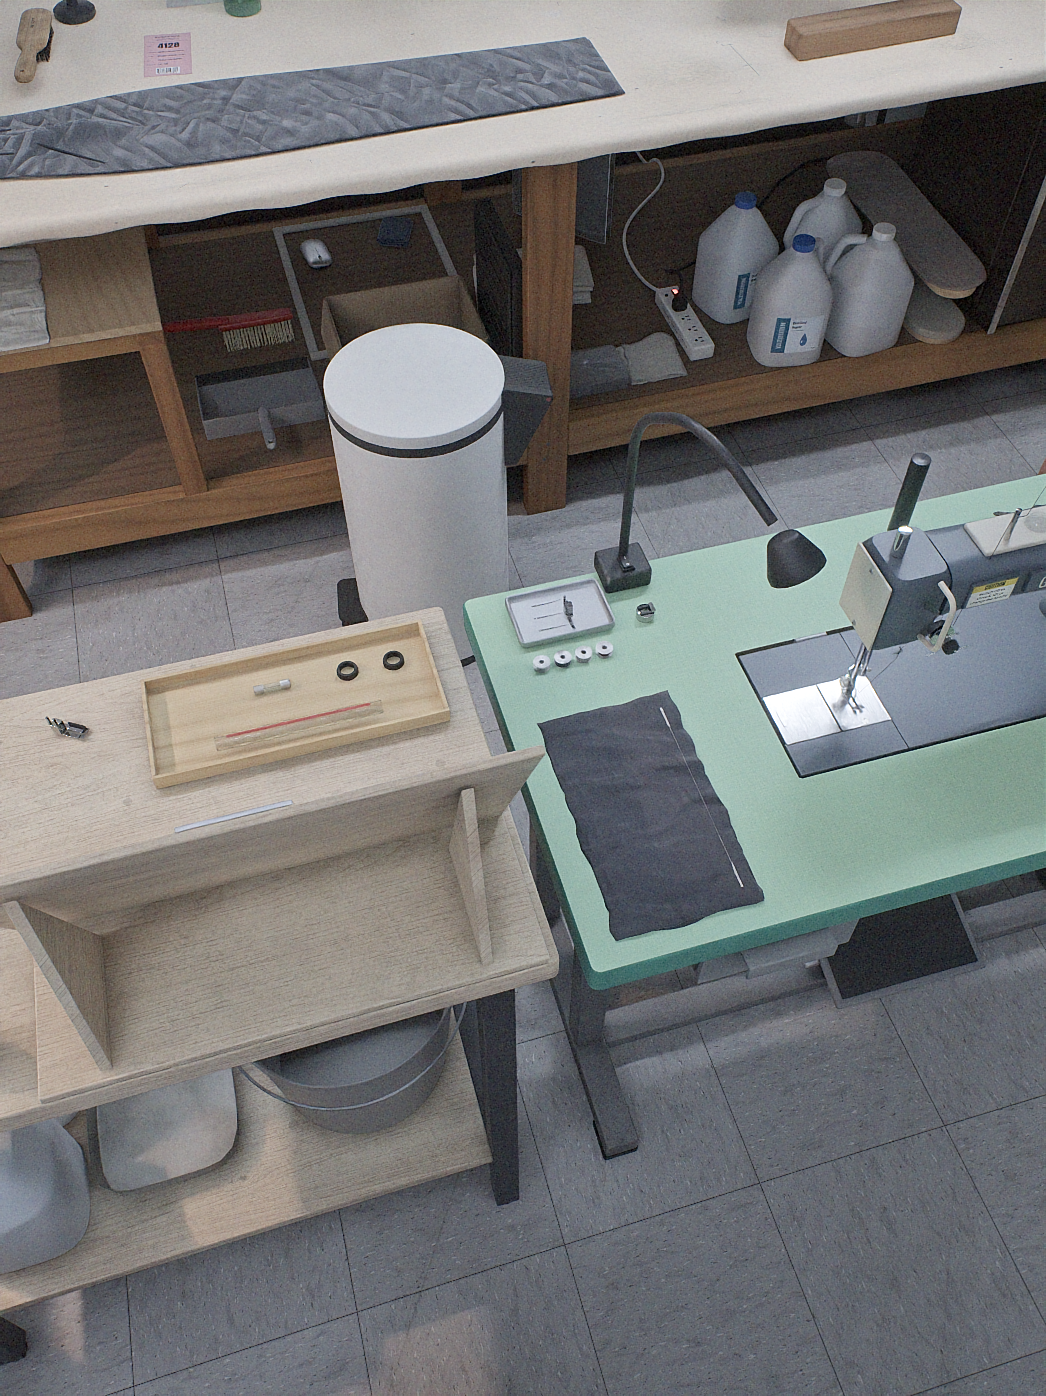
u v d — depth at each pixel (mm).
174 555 2566
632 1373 1628
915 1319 1669
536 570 2538
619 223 2913
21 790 1176
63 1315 1674
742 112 1951
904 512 1492
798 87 1997
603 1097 1795
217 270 2793
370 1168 1557
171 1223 1518
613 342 2627
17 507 2310
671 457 2756
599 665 1400
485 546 2168
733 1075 1874
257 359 2591
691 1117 1834
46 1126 1437
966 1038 1911
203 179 1826
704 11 2166
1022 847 1250
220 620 2453
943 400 2876
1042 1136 1819
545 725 1344
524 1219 1746
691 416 2548
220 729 1216
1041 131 2323
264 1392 1616
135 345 2094
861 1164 1793
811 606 1456
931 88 2009
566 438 2494
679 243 2860
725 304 2624
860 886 1222
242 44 2091
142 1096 1614
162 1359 1640
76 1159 1510
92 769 1191
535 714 1357
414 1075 1463
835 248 2499
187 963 1053
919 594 1182
